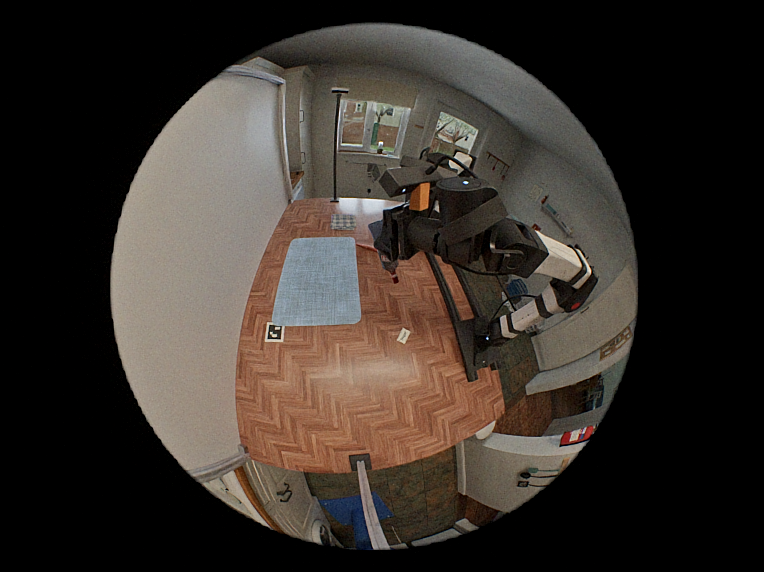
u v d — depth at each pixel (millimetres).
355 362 428
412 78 668
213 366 237
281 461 204
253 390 316
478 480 361
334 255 645
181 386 102
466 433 313
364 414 345
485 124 1088
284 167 658
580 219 673
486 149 1480
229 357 318
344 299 538
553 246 124
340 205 891
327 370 402
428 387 407
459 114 1101
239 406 270
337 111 439
